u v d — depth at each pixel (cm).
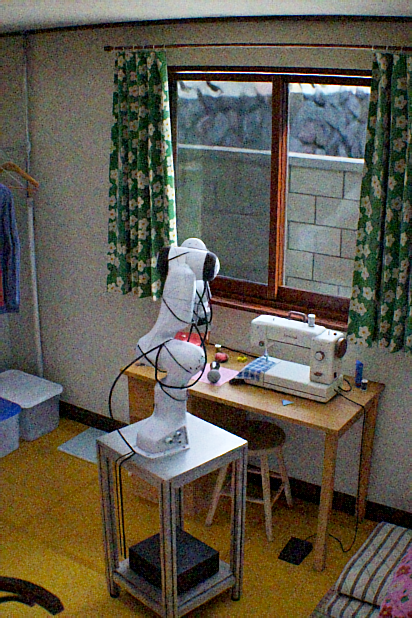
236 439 263.2
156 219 353.1
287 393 307.1
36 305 422.4
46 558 306.8
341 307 327.7
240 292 351.4
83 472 378.8
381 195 284.0
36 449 400.4
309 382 299.6
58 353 428.2
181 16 306.6
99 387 416.1
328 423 280.8
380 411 320.9
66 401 435.6
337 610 269.1
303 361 336.7
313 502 353.1
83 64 363.3
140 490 349.3
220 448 256.8
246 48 311.1
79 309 408.8
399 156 278.6
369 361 317.8
